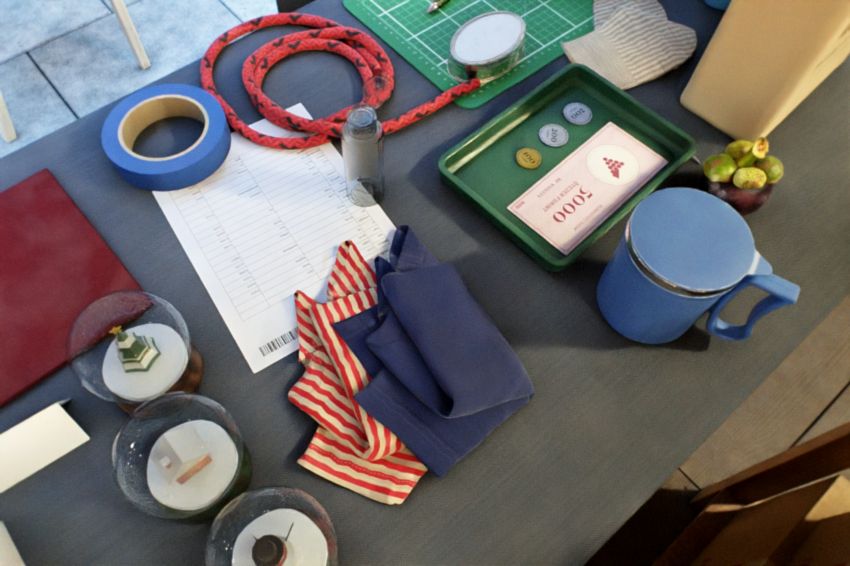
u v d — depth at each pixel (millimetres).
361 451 450
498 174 581
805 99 642
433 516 439
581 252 521
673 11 703
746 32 539
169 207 560
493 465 457
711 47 570
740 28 540
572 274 536
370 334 474
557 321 514
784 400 1438
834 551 742
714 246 430
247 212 559
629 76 645
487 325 484
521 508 443
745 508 1119
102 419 467
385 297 501
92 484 445
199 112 595
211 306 514
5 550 408
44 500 439
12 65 1898
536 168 586
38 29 1976
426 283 500
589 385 488
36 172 576
